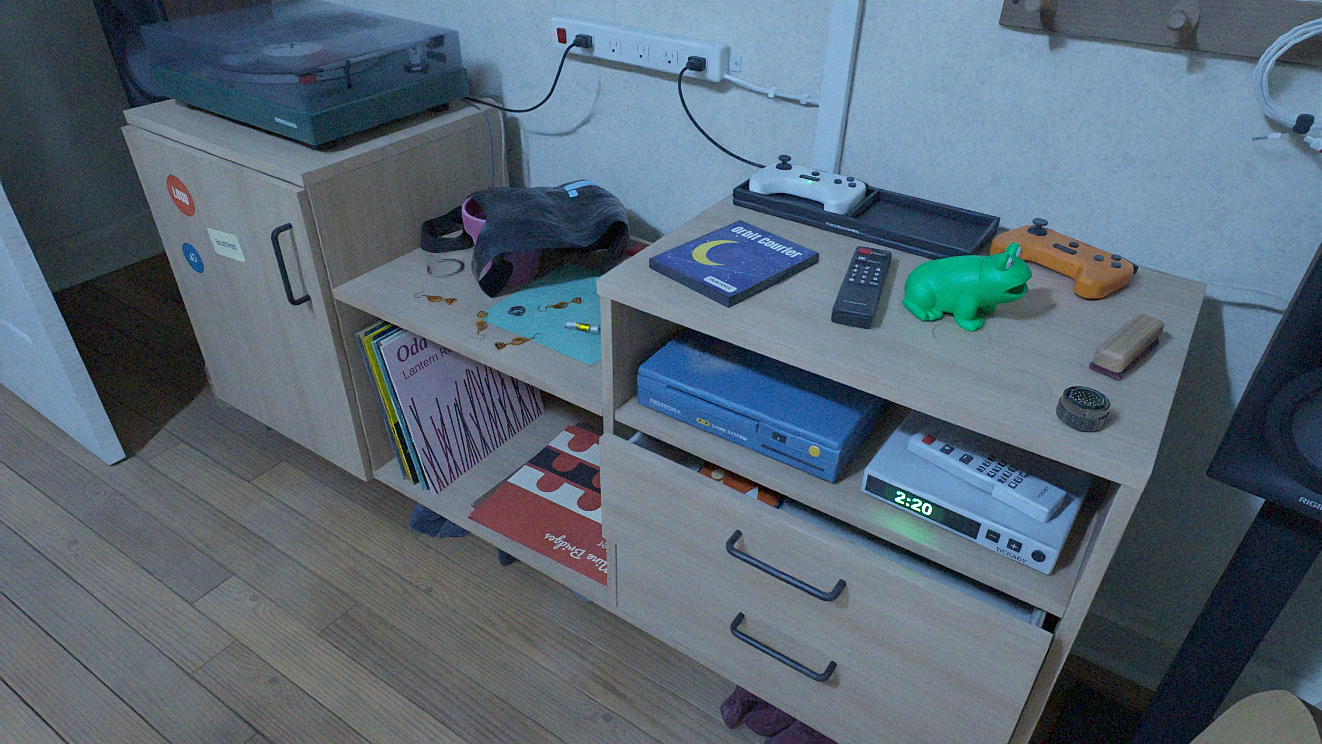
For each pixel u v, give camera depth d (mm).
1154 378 878
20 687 1370
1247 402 817
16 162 2250
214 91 1403
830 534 988
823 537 984
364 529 1663
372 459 1611
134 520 1674
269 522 1675
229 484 1762
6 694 1360
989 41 1116
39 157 2289
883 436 1108
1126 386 865
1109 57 1050
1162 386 866
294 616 1490
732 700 1344
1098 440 791
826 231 1156
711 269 1027
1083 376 878
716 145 1320
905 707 1087
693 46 1324
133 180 2502
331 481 1775
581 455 1661
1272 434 813
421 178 1481
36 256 2346
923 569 1158
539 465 1635
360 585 1548
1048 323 965
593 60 1485
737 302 987
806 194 1202
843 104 1246
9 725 1317
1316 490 810
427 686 1379
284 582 1551
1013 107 1137
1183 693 1107
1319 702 1275
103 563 1583
